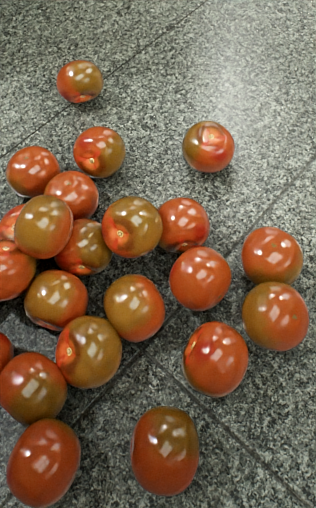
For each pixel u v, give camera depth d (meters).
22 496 0.441
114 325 0.530
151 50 0.852
